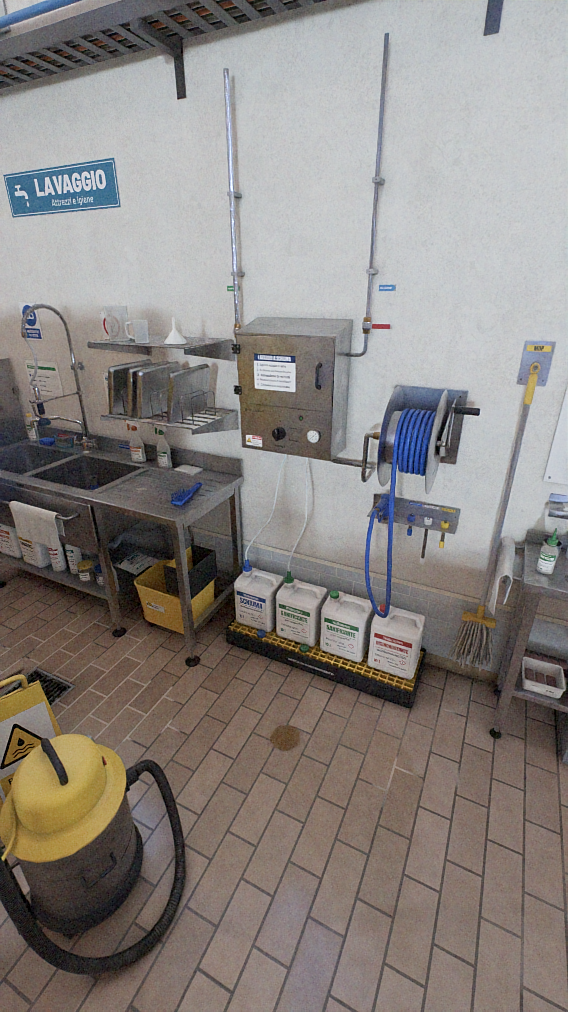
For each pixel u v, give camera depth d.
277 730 2.113
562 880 1.575
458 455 1.990
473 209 1.634
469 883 1.569
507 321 1.720
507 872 1.598
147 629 2.741
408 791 1.855
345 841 1.690
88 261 2.451
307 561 2.577
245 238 2.033
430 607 2.340
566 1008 1.297
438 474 2.061
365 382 2.046
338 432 2.075
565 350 1.675
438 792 1.851
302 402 1.987
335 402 1.966
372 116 1.659
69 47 1.844
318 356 1.876
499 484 1.961
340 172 1.772
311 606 2.345
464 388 1.875
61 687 2.364
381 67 1.594
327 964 1.384
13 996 1.325
